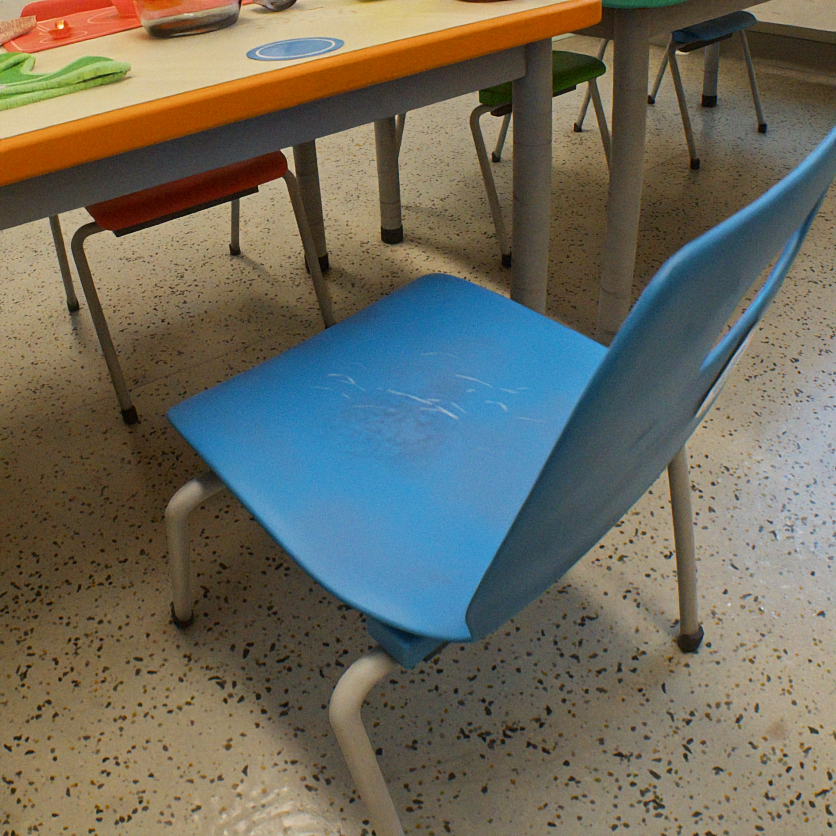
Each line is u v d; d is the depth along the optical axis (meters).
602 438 0.156
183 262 1.253
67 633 0.557
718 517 0.537
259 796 0.393
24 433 0.850
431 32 0.481
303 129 0.504
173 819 0.380
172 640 0.542
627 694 0.406
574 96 1.804
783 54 1.746
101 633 0.555
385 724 0.436
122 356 0.995
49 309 1.154
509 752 0.390
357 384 0.452
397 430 0.405
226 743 0.440
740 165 1.231
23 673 0.515
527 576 0.207
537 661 0.458
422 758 0.402
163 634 0.549
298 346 0.511
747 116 1.462
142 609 0.578
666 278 0.132
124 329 1.065
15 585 0.615
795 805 0.270
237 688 0.488
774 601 0.433
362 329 0.513
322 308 0.958
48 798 0.400
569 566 0.245
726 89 1.663
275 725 0.450
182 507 0.417
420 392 0.434
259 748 0.432
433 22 0.512
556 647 0.466
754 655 0.395
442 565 0.303
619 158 0.685
